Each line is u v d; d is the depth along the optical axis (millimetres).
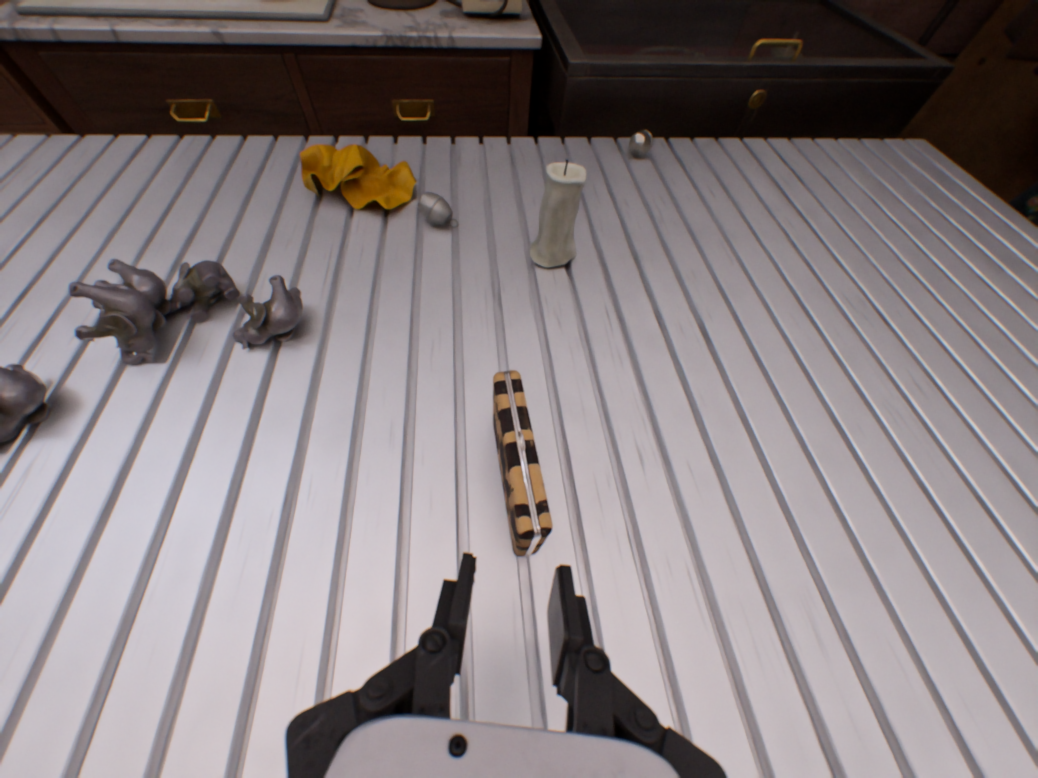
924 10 1151
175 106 747
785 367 430
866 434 389
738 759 253
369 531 316
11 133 775
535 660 286
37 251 465
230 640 273
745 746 257
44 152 574
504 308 455
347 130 825
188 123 778
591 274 494
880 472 368
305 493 330
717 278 506
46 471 328
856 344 454
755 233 564
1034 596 316
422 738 107
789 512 347
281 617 282
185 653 271
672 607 298
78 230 488
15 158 562
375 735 106
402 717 112
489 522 325
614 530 327
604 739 113
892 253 558
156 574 292
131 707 251
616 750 111
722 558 319
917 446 385
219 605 284
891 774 253
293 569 299
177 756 240
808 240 556
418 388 391
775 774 250
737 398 408
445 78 769
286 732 116
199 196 537
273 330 393
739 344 444
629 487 347
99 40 650
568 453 363
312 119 799
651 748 126
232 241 492
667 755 124
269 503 324
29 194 521
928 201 632
